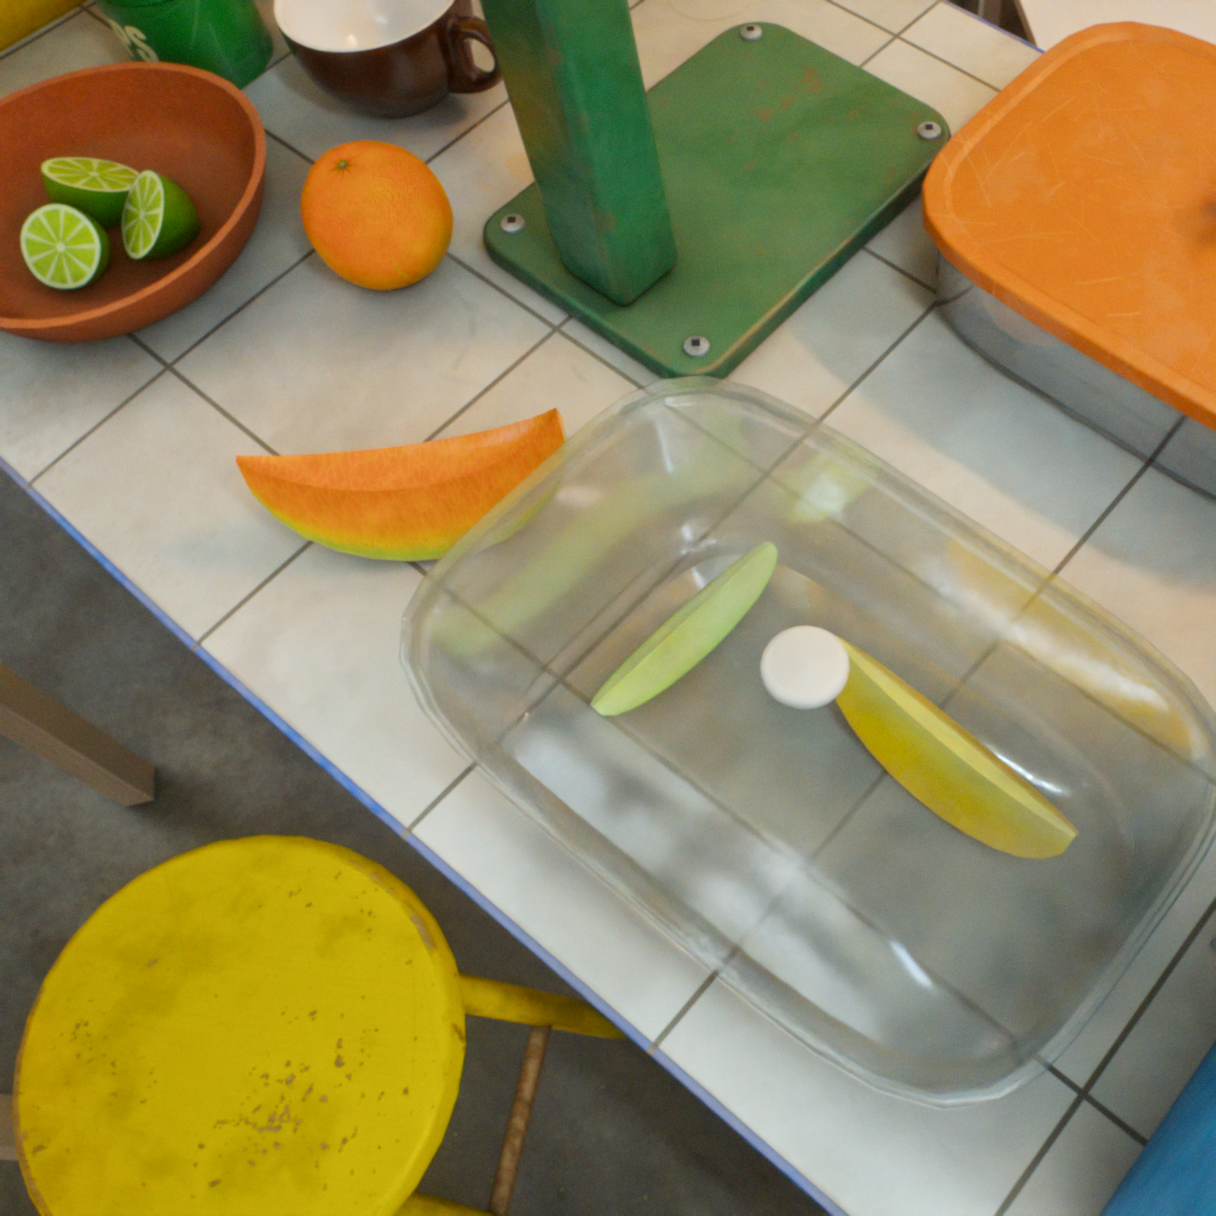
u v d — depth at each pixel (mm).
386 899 822
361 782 541
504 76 526
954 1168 475
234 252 633
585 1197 1313
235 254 635
